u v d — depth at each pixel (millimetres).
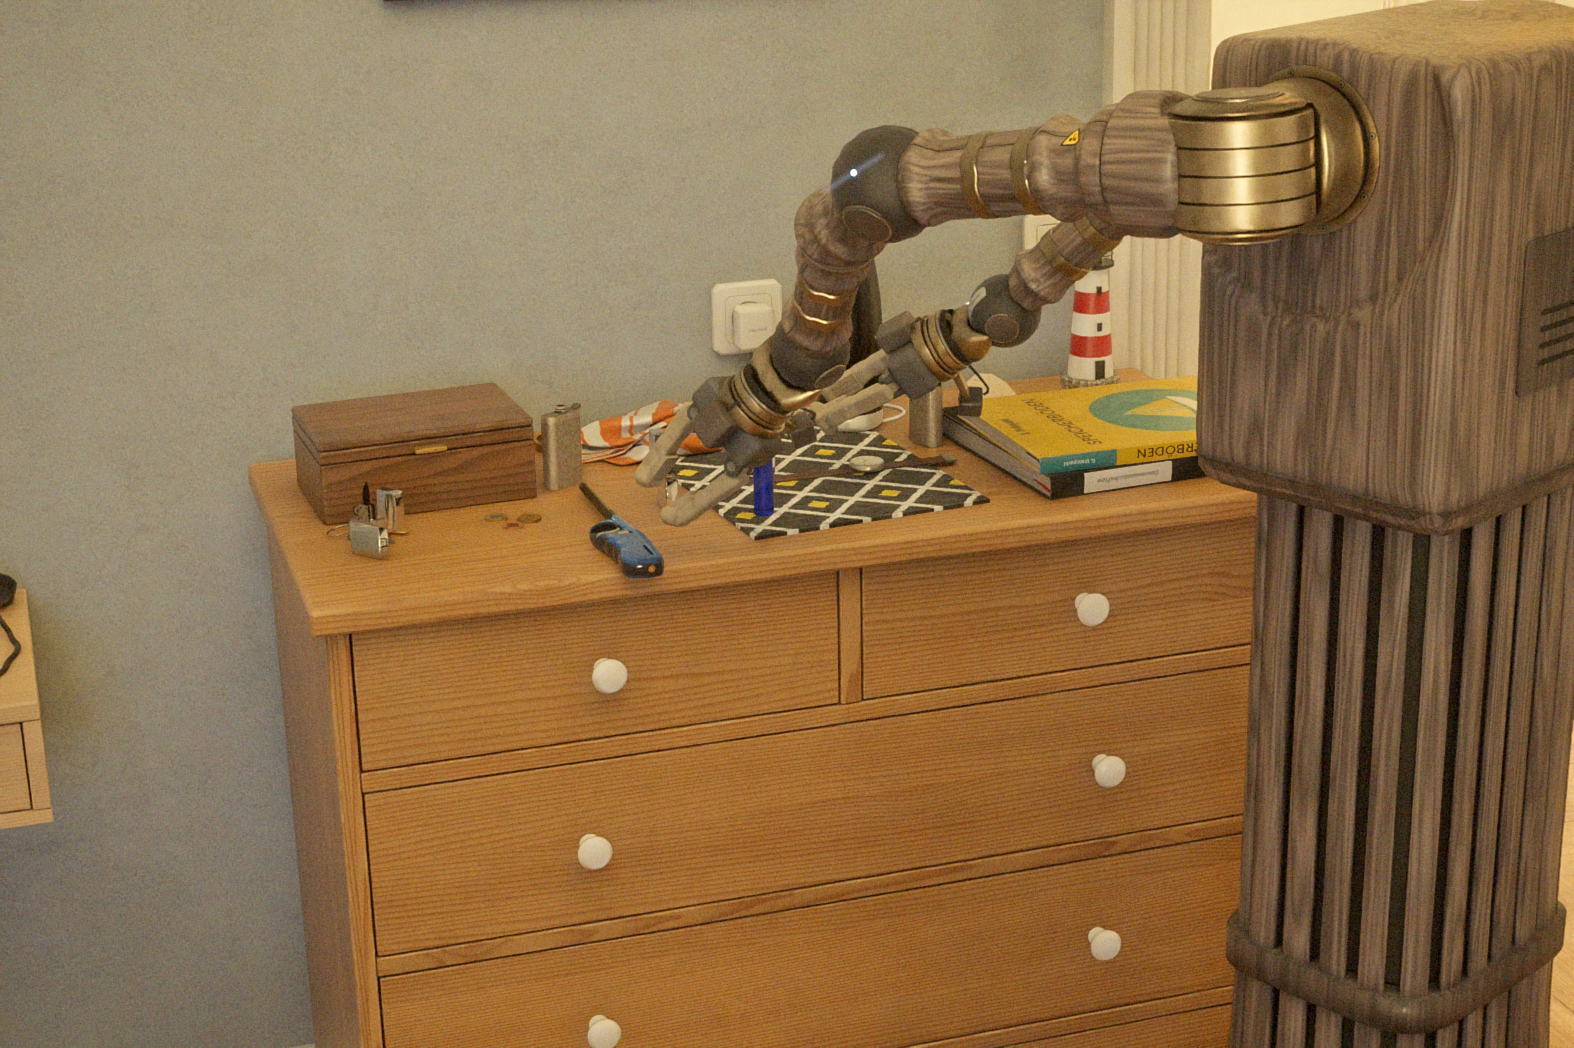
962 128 2907
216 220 2680
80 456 2711
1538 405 1924
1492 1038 2134
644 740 2465
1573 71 1855
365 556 2439
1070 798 2637
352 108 2689
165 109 2630
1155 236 1861
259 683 2850
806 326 2226
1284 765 2089
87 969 2890
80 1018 2906
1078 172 1870
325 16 2651
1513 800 2068
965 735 2575
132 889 2878
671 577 2400
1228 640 2638
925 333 2508
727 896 2547
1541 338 1901
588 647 2419
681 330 2877
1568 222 1895
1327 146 1814
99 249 2652
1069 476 2558
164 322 2696
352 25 2662
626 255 2831
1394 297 1850
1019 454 2606
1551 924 2169
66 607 2756
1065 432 2630
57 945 2870
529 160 2764
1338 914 2075
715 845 2526
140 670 2803
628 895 2513
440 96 2713
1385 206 1846
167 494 2753
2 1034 2882
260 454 2771
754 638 2470
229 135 2658
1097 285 2904
